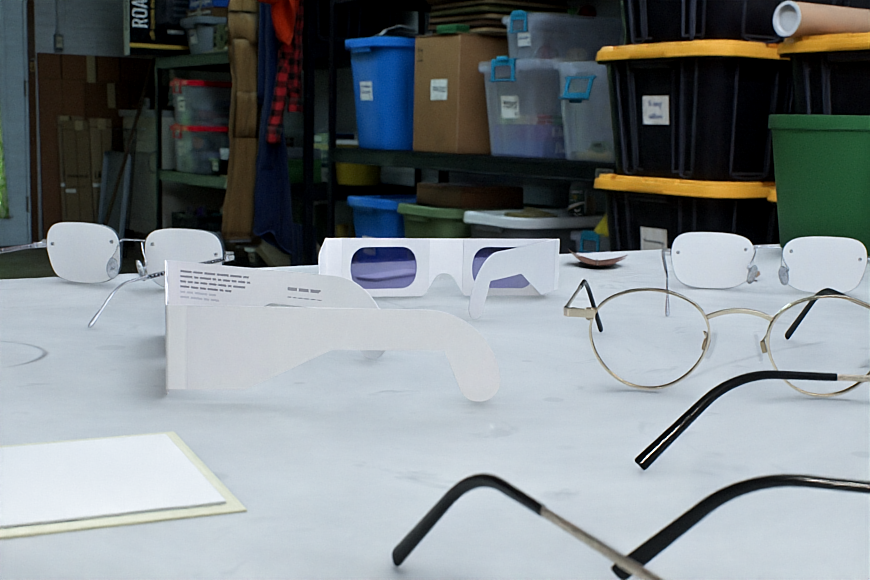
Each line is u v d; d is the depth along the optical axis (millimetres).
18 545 290
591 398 466
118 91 7974
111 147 7649
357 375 497
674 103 3177
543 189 5015
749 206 3134
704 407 365
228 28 5401
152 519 309
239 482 345
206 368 442
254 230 5428
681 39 3170
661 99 3206
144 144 7319
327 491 339
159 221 7088
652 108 3240
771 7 3132
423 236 4635
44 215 7761
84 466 351
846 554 299
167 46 6820
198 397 450
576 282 820
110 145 7937
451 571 280
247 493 335
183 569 277
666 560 291
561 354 555
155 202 7209
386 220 4934
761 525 319
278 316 441
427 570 281
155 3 6751
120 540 295
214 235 714
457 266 731
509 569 283
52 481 336
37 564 278
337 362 523
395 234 4942
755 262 978
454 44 4394
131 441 380
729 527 317
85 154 7850
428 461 372
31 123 7720
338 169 5691
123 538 297
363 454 378
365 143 5049
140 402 440
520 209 4649
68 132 7791
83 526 303
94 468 349
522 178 5134
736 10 3057
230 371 442
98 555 285
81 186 7835
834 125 983
